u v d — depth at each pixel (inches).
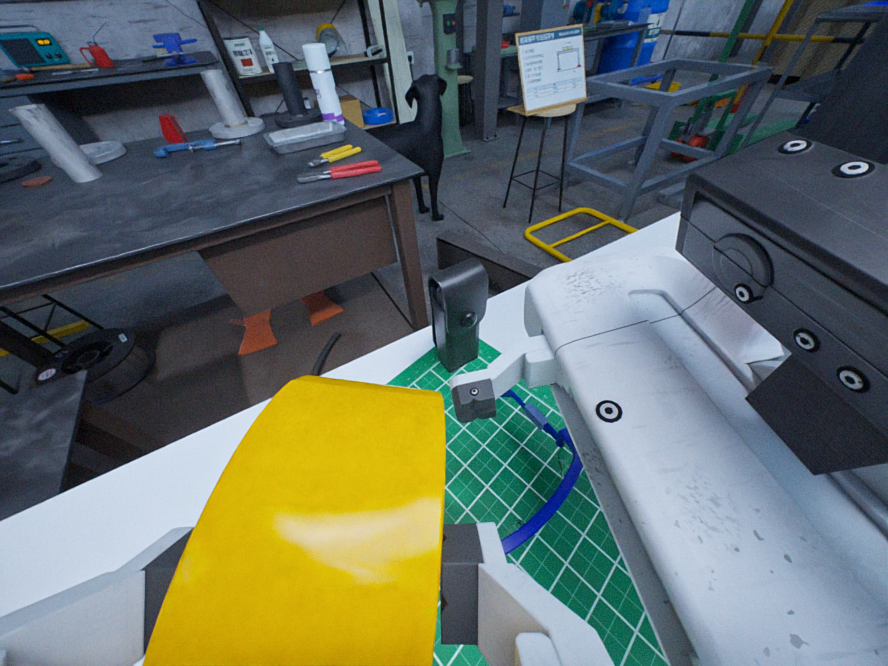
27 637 2.11
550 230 79.14
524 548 9.48
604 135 123.31
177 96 95.51
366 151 34.43
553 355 5.28
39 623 2.15
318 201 26.99
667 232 20.66
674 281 5.41
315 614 2.33
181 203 27.64
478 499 10.43
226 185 29.87
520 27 124.12
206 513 2.53
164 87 93.16
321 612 2.34
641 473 3.68
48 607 2.24
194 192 29.10
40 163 36.28
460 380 5.32
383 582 2.47
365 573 2.47
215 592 2.30
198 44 91.49
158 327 51.74
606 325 5.14
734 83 67.55
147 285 71.55
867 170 2.78
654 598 3.83
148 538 10.26
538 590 2.39
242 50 85.77
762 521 3.24
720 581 3.00
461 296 10.55
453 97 105.77
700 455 3.71
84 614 2.32
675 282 5.39
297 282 34.33
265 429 3.10
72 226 25.59
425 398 4.05
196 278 72.51
